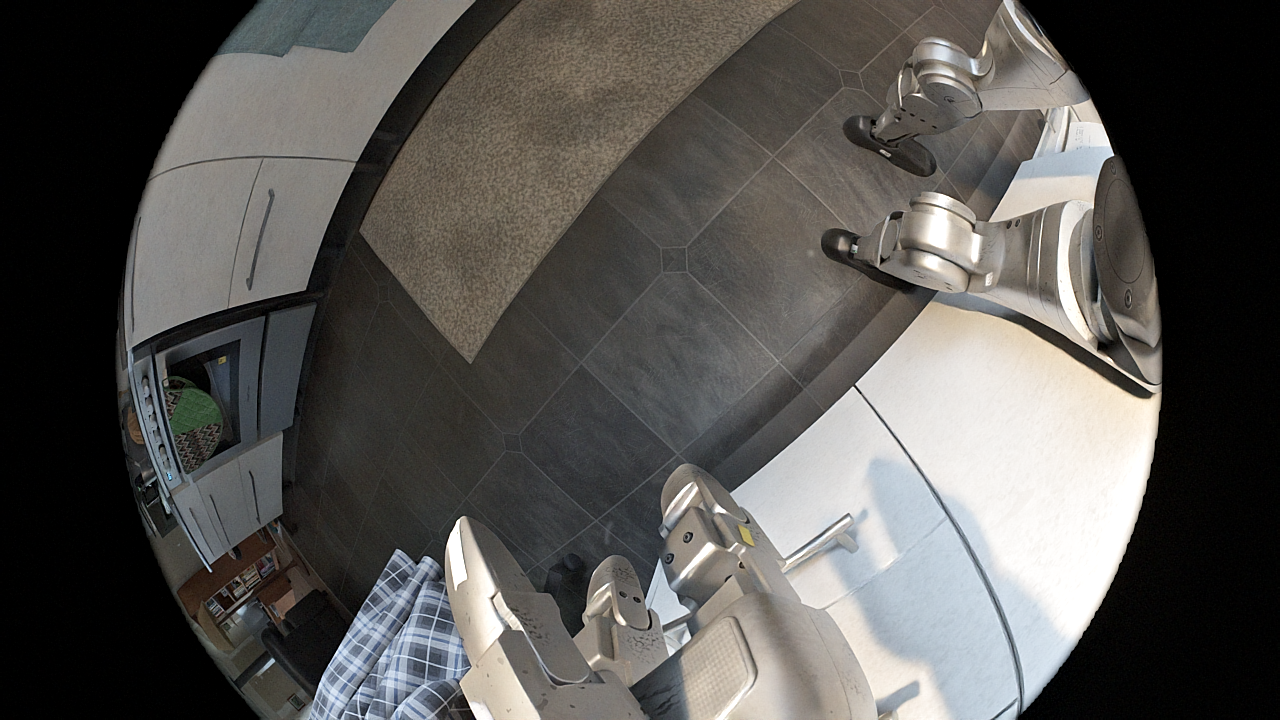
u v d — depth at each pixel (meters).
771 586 0.081
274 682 1.550
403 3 0.369
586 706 0.051
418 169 0.793
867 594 0.234
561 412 0.847
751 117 0.624
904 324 0.643
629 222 0.725
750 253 0.688
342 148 0.573
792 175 0.635
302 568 1.709
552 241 0.760
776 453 0.760
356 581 1.422
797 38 0.548
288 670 0.847
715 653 0.062
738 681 0.052
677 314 0.744
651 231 0.720
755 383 0.740
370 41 0.396
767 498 0.518
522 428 0.881
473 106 0.726
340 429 1.091
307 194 0.571
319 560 1.551
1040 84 0.094
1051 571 0.084
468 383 0.890
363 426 1.043
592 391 0.819
